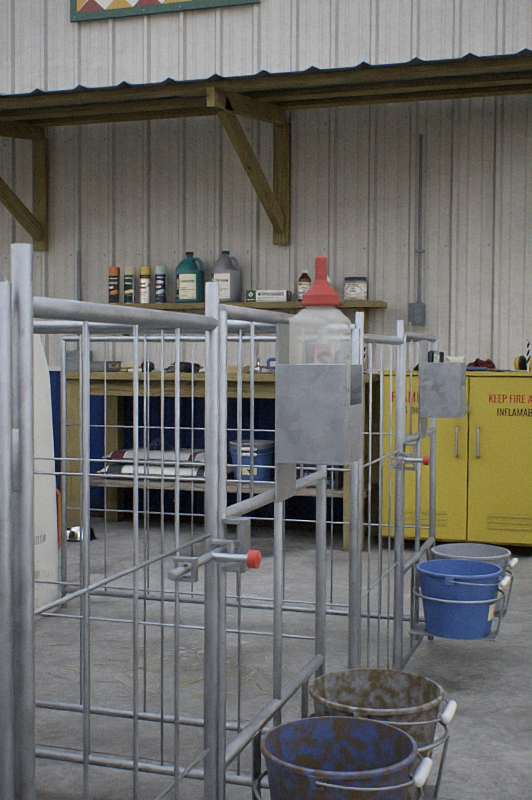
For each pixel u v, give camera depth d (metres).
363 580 4.609
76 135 6.311
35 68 6.398
